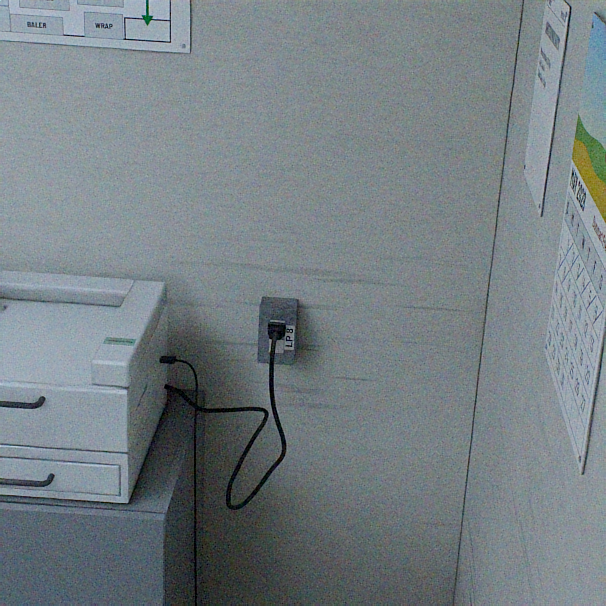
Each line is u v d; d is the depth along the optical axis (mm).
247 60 2048
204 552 2450
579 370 1255
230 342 2260
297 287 2206
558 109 1538
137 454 1965
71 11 2035
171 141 2115
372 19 2006
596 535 1142
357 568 2438
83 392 1842
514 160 1946
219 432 2338
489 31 2000
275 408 2105
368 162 2103
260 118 2086
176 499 2005
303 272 2193
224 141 2107
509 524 1723
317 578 2455
